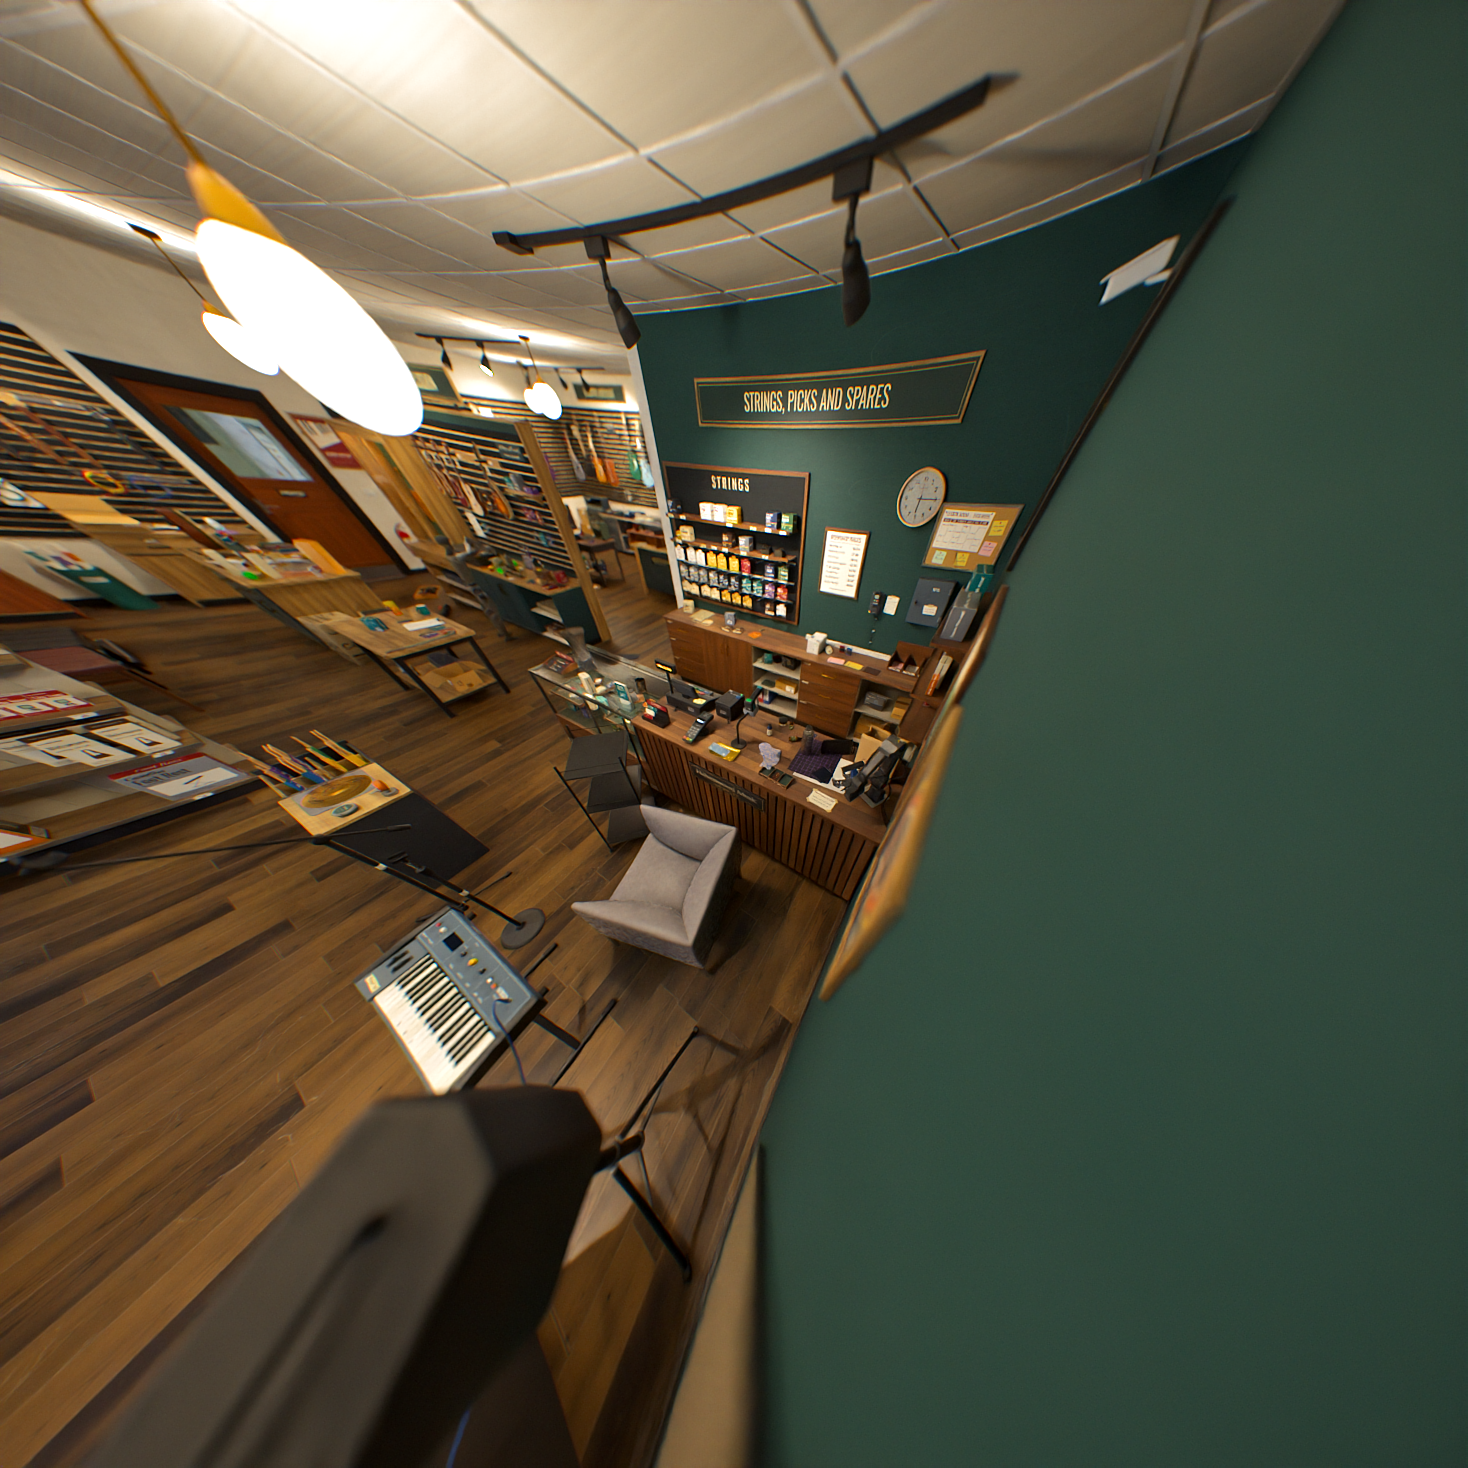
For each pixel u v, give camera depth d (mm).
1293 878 76
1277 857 79
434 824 2318
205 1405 469
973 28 893
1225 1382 67
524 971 2119
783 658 3486
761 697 3896
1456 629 78
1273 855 80
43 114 1933
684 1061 1818
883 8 835
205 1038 2028
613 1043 1874
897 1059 231
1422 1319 55
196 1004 2133
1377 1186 59
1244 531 145
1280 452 155
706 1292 1374
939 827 414
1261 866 81
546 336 3824
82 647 3787
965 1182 129
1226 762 98
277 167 1689
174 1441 462
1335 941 68
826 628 3267
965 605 1532
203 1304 1541
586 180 1293
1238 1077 72
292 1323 463
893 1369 143
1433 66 274
